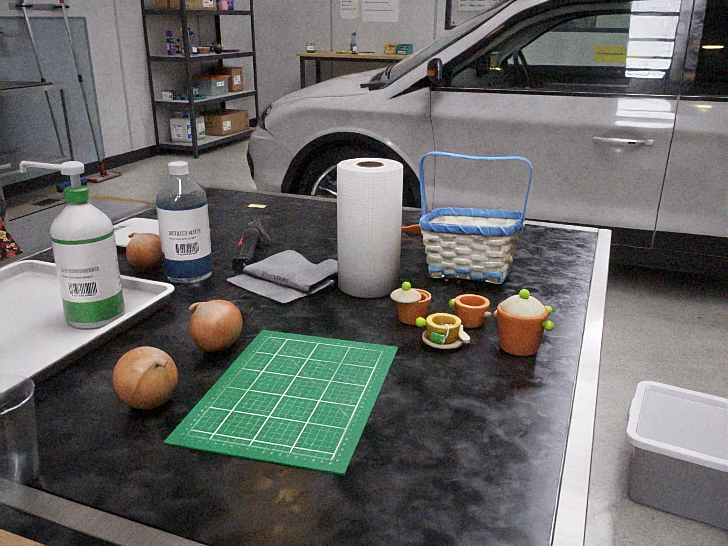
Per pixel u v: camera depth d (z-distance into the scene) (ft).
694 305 10.205
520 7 9.705
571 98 9.516
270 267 3.981
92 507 2.168
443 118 10.173
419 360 3.095
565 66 14.423
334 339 3.271
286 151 11.508
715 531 5.714
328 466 2.351
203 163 19.514
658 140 9.181
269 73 25.223
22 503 2.170
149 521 2.099
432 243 3.906
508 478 2.311
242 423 2.593
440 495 2.225
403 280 4.026
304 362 3.052
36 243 12.641
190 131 20.483
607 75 14.068
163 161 19.724
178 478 2.294
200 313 3.048
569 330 3.406
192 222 3.818
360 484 2.274
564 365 3.063
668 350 8.816
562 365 3.063
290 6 23.994
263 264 4.064
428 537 2.046
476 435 2.546
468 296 3.492
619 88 14.112
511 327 3.064
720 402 6.304
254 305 3.660
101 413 2.661
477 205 10.519
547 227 5.066
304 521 2.105
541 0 9.597
